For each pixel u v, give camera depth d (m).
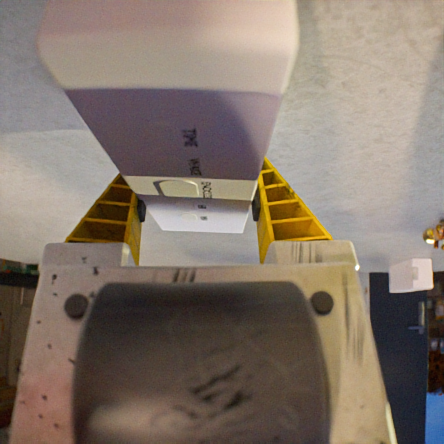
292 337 0.056
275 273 0.087
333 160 0.229
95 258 0.104
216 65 0.054
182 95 0.063
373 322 2.412
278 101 0.064
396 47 0.119
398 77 0.137
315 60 0.133
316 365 0.053
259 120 0.071
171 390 0.051
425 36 0.111
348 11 0.105
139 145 0.085
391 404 2.256
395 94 0.149
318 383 0.052
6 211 0.402
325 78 0.144
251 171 0.099
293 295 0.065
